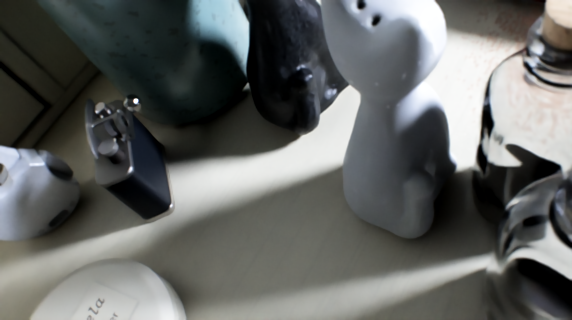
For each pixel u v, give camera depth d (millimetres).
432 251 194
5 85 257
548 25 114
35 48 265
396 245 199
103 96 290
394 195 175
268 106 224
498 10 246
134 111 220
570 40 112
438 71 237
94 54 217
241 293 205
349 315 189
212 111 253
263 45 203
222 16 226
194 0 208
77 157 270
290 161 232
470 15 249
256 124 249
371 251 200
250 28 203
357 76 130
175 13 204
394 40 113
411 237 190
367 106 153
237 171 237
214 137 252
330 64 225
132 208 222
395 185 173
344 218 210
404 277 191
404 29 111
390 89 129
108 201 249
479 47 237
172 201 234
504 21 241
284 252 210
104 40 205
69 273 233
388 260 196
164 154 251
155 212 230
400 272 193
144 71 221
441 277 188
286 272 205
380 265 196
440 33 125
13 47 253
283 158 234
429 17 123
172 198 236
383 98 140
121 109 221
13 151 220
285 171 230
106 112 211
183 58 221
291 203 221
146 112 254
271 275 206
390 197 176
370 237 203
